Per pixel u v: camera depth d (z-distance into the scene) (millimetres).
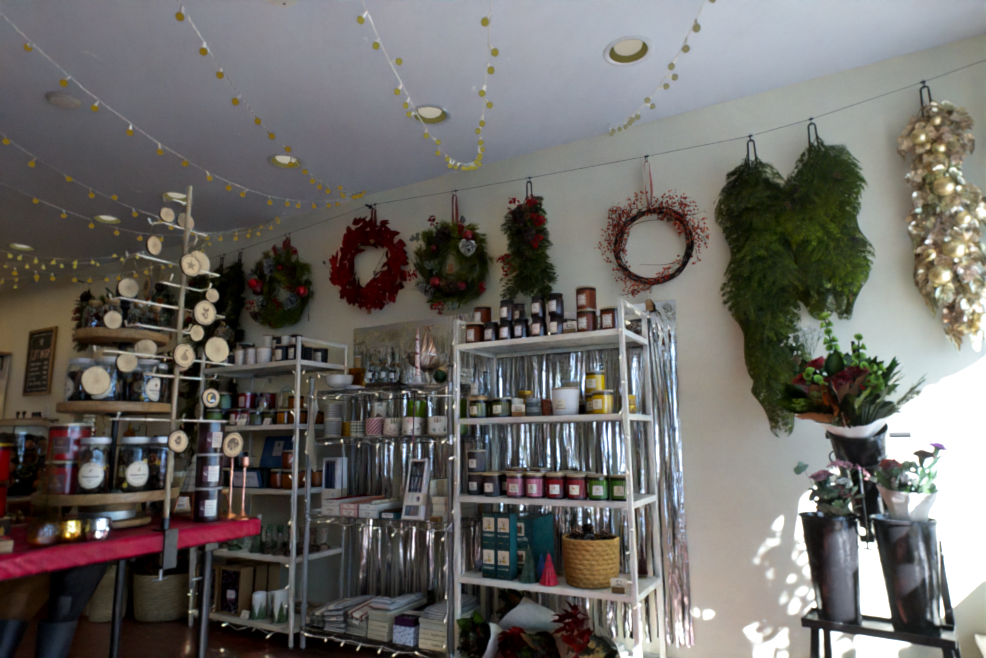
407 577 3152
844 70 2485
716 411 2542
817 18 2172
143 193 3608
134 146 3036
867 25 2213
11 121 2785
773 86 2592
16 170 3282
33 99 2610
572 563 2369
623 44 2315
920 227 2205
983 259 2104
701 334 2615
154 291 4625
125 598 3574
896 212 2326
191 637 3175
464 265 3158
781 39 2285
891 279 2303
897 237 2313
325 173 3374
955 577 2090
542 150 3130
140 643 3092
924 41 2308
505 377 3036
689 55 2373
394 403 3367
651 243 2779
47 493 1644
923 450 1659
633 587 2219
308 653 2911
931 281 2141
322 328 3714
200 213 3936
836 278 2334
